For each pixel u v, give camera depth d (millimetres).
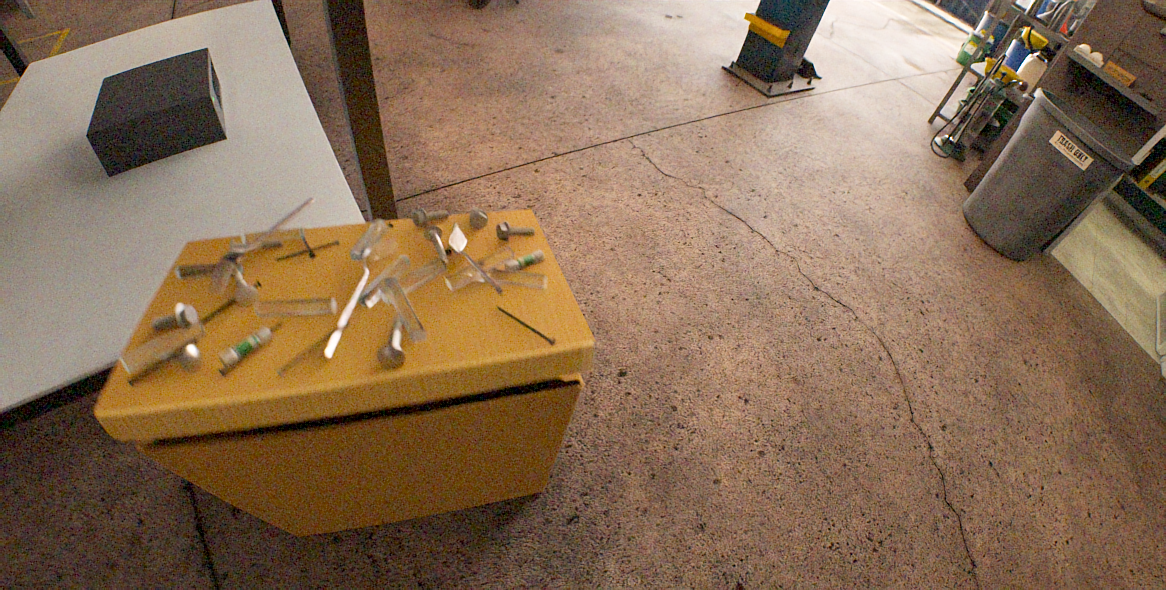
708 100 2180
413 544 778
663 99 2096
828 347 1256
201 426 349
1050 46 2826
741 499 932
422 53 2038
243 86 1252
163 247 822
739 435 1034
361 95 635
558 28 2495
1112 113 1429
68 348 632
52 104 1080
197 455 398
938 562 871
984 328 1439
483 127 1692
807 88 2532
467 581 754
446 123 1673
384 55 1978
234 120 1134
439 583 743
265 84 1273
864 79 2980
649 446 984
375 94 647
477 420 498
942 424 1136
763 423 1064
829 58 3124
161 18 2064
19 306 648
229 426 359
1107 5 1295
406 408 937
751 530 890
